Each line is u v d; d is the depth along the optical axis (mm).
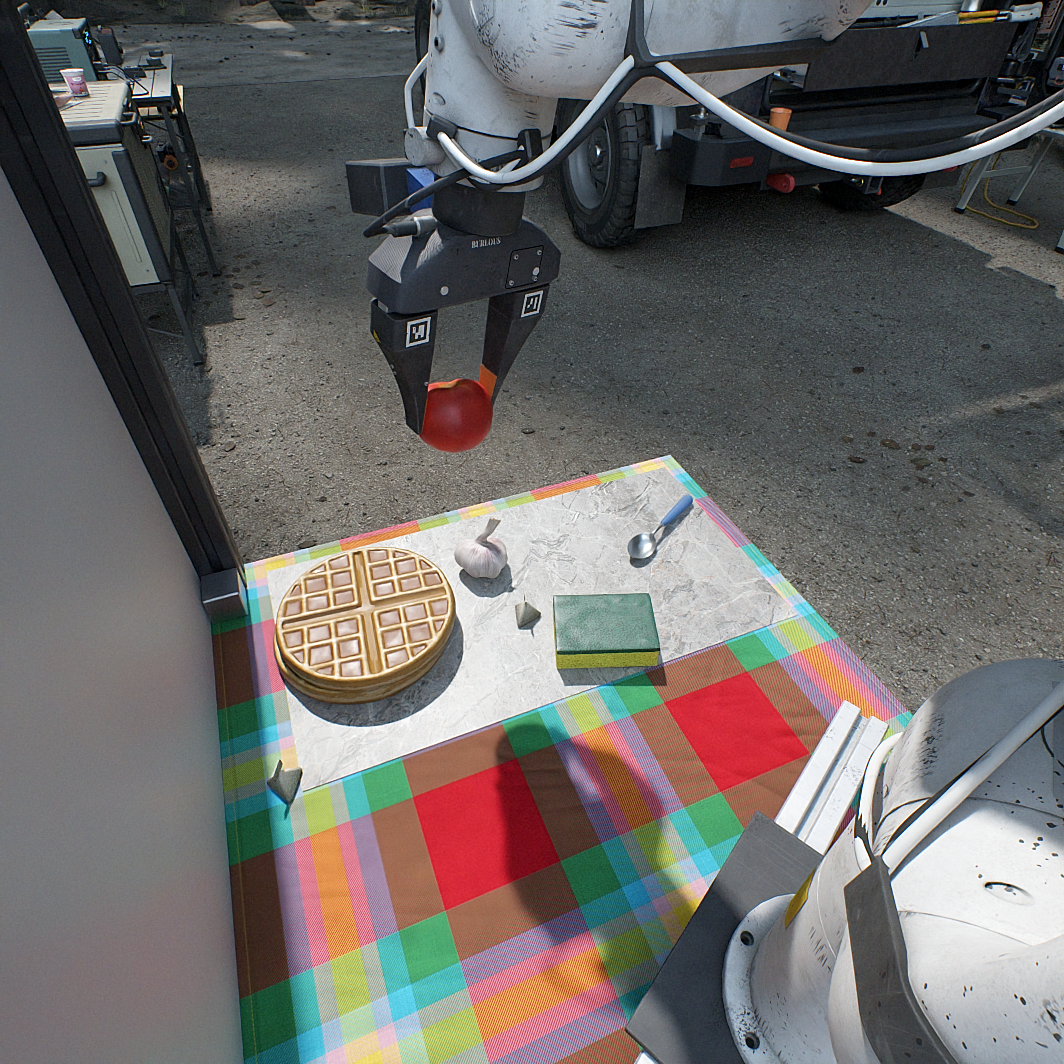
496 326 510
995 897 185
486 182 369
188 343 2453
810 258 3324
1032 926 176
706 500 854
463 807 561
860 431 2225
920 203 3958
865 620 1631
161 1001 339
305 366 2515
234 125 5243
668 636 693
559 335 2710
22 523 330
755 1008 410
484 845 539
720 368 2524
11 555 309
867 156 261
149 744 422
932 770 232
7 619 290
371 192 449
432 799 566
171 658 523
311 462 2083
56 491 384
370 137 4999
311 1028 450
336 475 2036
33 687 296
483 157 374
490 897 511
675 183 2876
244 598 712
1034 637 1595
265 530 1855
